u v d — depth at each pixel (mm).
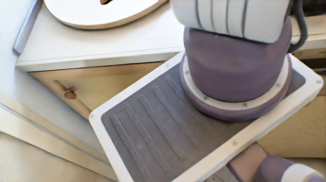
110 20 512
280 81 261
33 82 600
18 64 543
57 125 681
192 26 202
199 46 221
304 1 405
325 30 414
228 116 264
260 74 215
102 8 537
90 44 523
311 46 426
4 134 518
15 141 545
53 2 589
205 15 177
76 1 570
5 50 524
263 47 194
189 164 264
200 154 266
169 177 262
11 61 538
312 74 284
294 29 428
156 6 516
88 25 522
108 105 325
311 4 409
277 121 272
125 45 499
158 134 289
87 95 674
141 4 515
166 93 313
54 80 604
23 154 565
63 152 695
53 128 660
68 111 734
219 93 250
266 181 216
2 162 510
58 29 571
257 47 193
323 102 606
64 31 563
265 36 171
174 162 268
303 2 407
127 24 528
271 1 148
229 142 267
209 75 231
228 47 206
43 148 617
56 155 673
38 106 612
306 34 207
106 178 968
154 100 312
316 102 609
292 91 278
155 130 292
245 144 264
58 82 615
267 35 169
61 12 563
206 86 253
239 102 261
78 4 563
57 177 679
